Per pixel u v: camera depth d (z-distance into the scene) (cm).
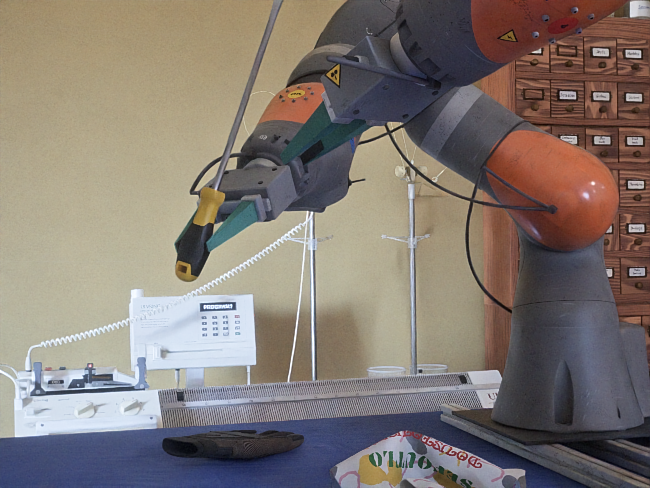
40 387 214.3
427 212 294.1
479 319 298.7
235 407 221.9
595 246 164.4
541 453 147.5
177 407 218.2
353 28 162.1
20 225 260.6
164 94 271.9
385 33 160.8
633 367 164.2
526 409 155.8
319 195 133.1
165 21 272.1
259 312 279.1
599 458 151.0
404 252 291.9
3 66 259.8
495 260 291.1
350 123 95.2
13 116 260.4
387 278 290.3
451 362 296.0
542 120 285.7
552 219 152.4
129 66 269.2
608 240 289.3
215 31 276.1
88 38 266.1
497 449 158.7
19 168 260.7
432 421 184.4
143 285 269.8
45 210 262.5
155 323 241.9
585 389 153.5
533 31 76.7
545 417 153.6
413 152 293.0
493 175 156.0
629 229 293.6
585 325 155.3
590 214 151.3
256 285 278.9
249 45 278.9
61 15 264.1
